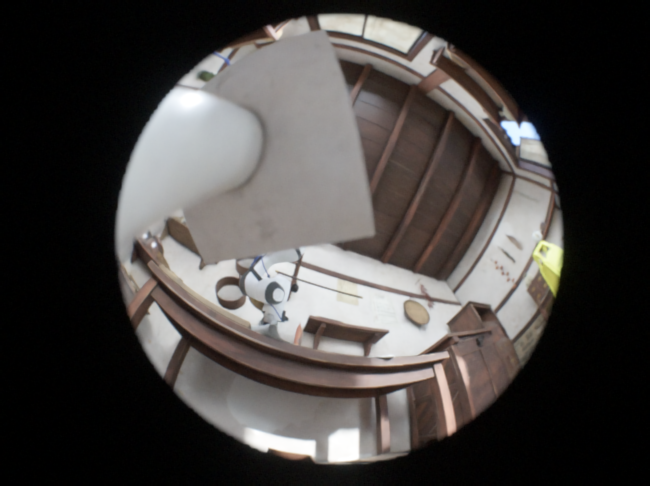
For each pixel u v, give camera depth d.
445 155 1.564
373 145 1.600
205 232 0.207
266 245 0.215
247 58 0.075
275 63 0.093
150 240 0.533
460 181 1.691
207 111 0.053
